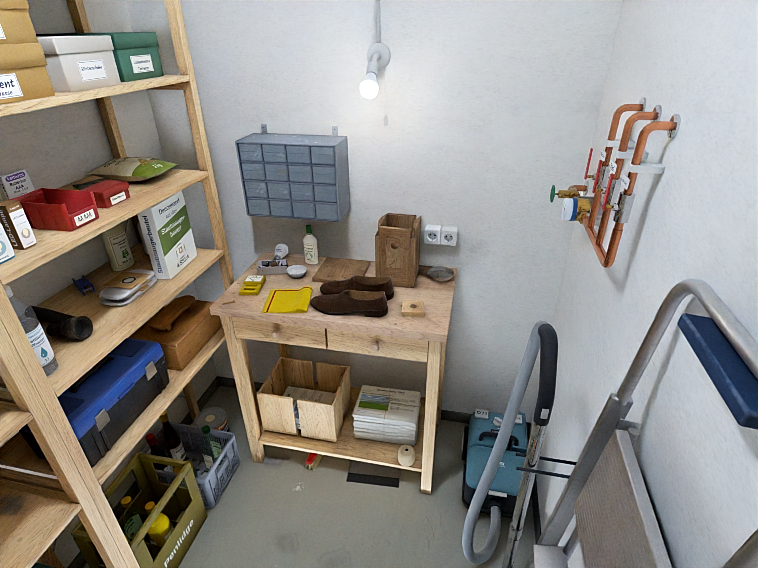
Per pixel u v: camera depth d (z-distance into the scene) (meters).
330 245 2.048
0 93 0.956
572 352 1.594
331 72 1.685
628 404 0.916
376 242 1.755
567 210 1.419
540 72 1.541
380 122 1.735
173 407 2.259
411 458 1.951
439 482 2.078
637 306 1.036
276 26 1.648
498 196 1.777
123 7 1.713
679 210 0.872
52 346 1.284
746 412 0.531
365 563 1.769
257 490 2.053
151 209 1.487
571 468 1.457
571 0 1.427
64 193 1.250
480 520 1.917
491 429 2.023
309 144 1.671
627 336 1.080
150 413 1.519
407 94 1.666
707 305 0.671
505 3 1.467
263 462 2.185
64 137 1.524
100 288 1.567
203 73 1.789
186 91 1.535
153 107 1.905
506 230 1.838
